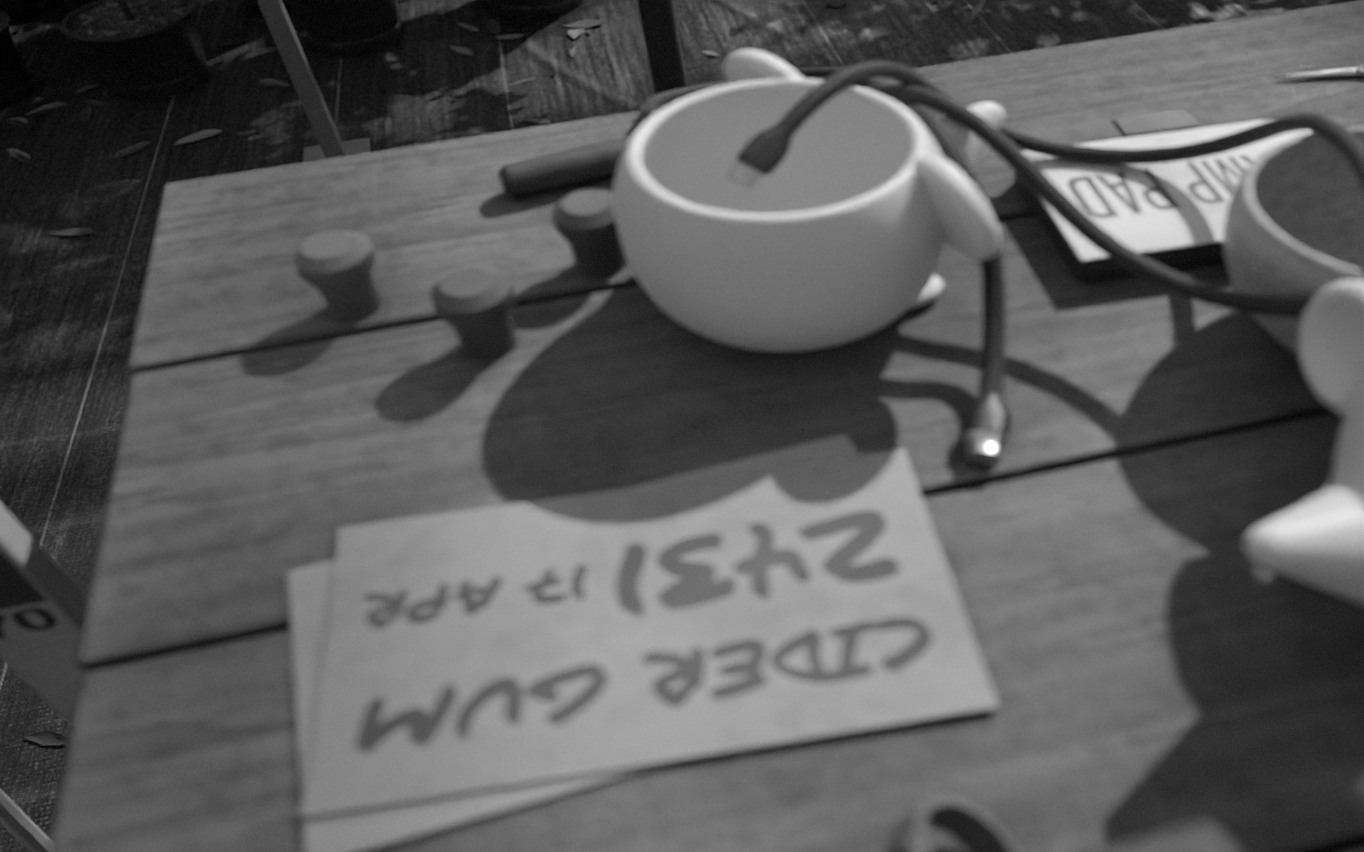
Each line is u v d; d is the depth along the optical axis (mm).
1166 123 487
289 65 1771
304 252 418
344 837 284
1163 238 429
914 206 370
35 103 2088
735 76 437
